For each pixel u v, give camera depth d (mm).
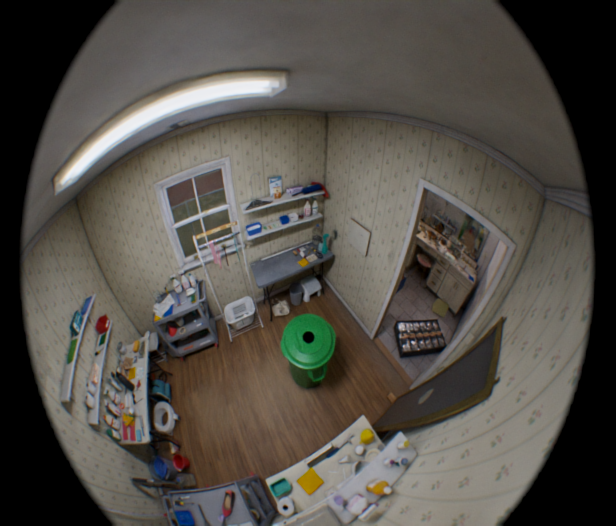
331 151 2203
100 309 941
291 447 1434
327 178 2477
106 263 1122
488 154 579
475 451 187
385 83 507
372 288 2218
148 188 1254
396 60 283
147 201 1304
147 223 1402
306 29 217
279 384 1998
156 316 1592
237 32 187
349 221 2310
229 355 2229
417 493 269
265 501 861
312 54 354
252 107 1304
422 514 147
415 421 819
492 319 764
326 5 130
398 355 2226
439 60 177
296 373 1742
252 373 2077
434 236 2928
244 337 2470
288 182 2259
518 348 265
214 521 369
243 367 2125
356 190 2019
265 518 604
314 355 1568
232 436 1439
